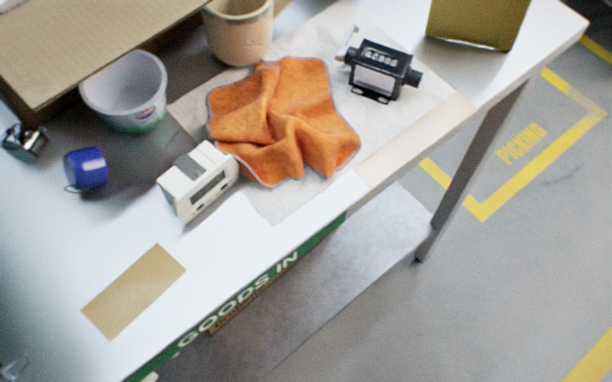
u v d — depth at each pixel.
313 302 1.246
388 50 0.684
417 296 1.491
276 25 0.761
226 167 0.603
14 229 0.606
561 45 0.759
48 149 0.656
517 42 0.755
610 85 1.857
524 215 1.616
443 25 0.730
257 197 0.631
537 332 1.452
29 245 0.598
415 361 1.409
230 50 0.681
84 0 0.555
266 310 1.235
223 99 0.694
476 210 1.620
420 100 0.703
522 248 1.566
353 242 1.319
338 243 1.316
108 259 0.592
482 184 1.664
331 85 0.706
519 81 0.744
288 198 0.631
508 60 0.739
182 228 0.611
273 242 0.605
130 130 0.651
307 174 0.647
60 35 0.531
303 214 0.623
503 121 0.944
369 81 0.691
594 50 1.930
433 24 0.736
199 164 0.598
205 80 0.712
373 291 1.495
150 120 0.649
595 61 1.906
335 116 0.684
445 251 1.556
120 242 0.602
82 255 0.594
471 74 0.726
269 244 0.604
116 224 0.612
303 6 0.779
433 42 0.752
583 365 1.414
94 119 0.679
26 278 0.580
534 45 0.753
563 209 1.629
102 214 0.617
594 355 1.426
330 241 1.319
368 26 0.763
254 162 0.629
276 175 0.638
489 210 1.621
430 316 1.466
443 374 1.396
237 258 0.596
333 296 1.254
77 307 0.567
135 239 0.604
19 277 0.581
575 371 1.406
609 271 1.539
